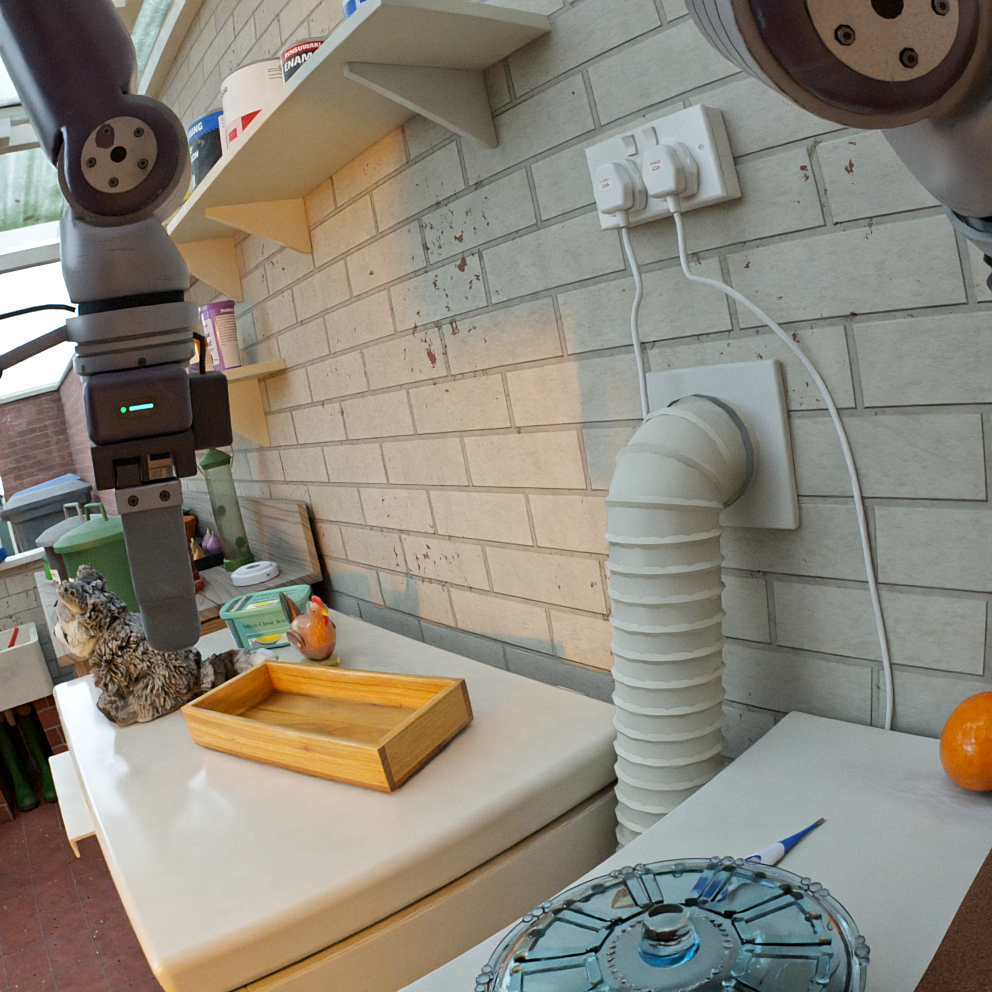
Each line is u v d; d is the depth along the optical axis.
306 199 1.191
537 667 1.001
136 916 0.480
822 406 0.585
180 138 0.293
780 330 0.579
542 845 0.637
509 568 0.993
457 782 0.654
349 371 1.206
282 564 1.572
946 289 0.469
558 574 0.916
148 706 0.886
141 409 0.298
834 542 0.606
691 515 0.580
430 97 0.744
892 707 0.581
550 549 0.916
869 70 0.120
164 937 0.452
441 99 0.753
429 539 1.136
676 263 0.664
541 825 0.638
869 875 0.402
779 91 0.135
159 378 0.300
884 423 0.542
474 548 1.046
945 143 0.135
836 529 0.602
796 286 0.573
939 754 0.506
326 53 0.652
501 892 0.609
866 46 0.117
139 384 0.296
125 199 0.286
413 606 1.234
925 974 0.280
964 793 0.446
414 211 0.959
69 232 0.286
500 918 0.609
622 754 0.624
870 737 0.566
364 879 0.529
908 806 0.458
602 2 0.627
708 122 0.559
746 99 0.551
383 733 0.753
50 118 0.265
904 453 0.534
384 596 1.310
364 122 0.887
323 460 1.369
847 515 0.590
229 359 1.394
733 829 0.500
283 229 1.179
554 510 0.892
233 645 1.166
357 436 1.238
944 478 0.509
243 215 1.133
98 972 1.350
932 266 0.473
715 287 0.597
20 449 5.699
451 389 0.994
